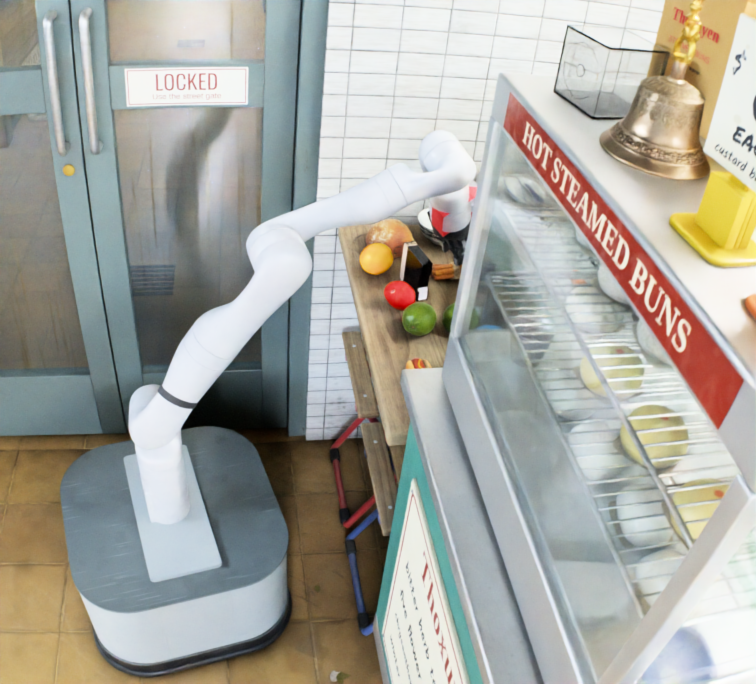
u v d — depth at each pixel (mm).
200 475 1623
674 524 621
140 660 1467
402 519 1240
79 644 1546
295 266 1145
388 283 1516
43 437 2032
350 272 1538
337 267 1782
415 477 1136
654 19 1497
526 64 1527
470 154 1648
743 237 499
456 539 858
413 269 1464
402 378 1091
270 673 1560
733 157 486
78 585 1356
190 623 1432
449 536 864
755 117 456
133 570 1404
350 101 1519
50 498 1865
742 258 496
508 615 780
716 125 498
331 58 1451
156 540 1458
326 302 1843
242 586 1411
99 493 1545
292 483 2014
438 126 1590
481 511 896
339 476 2027
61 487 1543
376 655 1626
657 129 601
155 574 1393
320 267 1774
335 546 1862
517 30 1474
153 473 1392
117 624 1367
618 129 633
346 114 1536
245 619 1500
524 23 1466
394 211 1181
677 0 706
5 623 1552
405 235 1581
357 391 1695
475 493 918
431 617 1030
